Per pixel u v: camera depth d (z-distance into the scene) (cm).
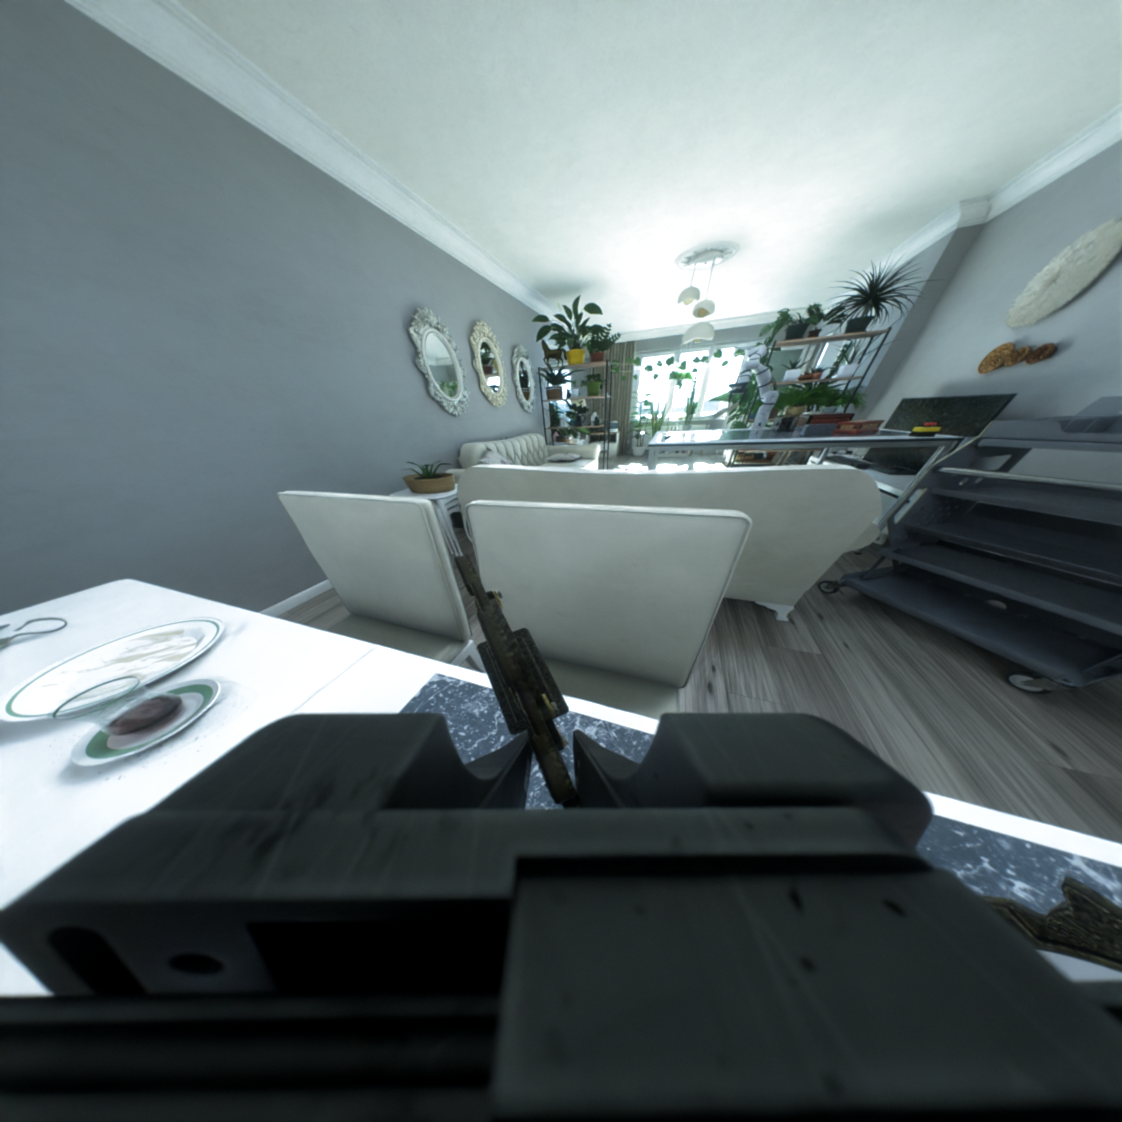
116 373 101.9
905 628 126.6
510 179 169.6
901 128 151.2
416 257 197.2
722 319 463.7
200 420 121.8
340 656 42.8
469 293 247.5
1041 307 167.1
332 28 101.2
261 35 102.0
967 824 22.6
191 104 105.9
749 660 115.1
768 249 262.9
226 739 32.1
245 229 123.5
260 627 50.1
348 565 76.9
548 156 156.0
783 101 134.3
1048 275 166.1
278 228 132.8
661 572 47.8
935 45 116.0
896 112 142.5
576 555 51.2
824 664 111.5
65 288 91.1
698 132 147.1
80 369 95.8
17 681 41.6
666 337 529.2
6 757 31.5
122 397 103.9
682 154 159.4
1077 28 113.1
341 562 77.4
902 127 150.7
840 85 128.8
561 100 128.6
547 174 167.6
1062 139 163.5
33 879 22.6
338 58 109.6
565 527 48.8
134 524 111.3
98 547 105.0
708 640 126.1
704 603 48.9
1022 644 102.9
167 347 110.8
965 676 103.7
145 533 114.1
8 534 90.0
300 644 45.7
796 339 281.0
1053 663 95.1
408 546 63.9
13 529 90.6
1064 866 20.4
